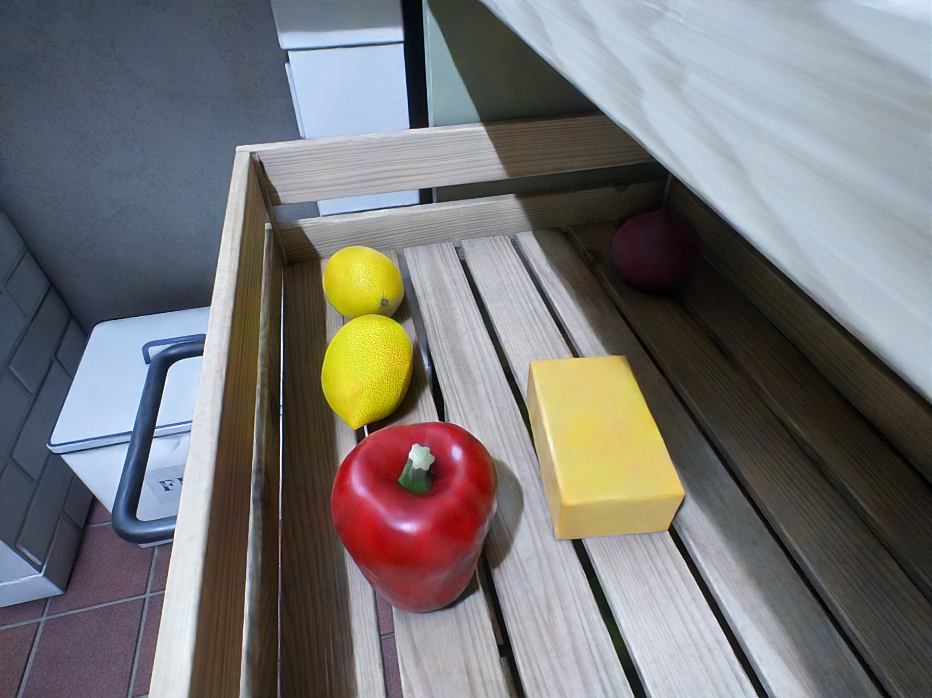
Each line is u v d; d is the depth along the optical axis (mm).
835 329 379
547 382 338
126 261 1024
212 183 965
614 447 302
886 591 284
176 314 952
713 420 367
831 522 313
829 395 383
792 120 70
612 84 113
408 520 225
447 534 226
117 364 860
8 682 811
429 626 273
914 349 59
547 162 496
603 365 349
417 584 238
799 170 70
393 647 844
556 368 347
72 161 890
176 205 976
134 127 878
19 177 887
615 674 257
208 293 1109
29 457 867
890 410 347
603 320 442
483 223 524
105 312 1084
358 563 254
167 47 817
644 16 98
